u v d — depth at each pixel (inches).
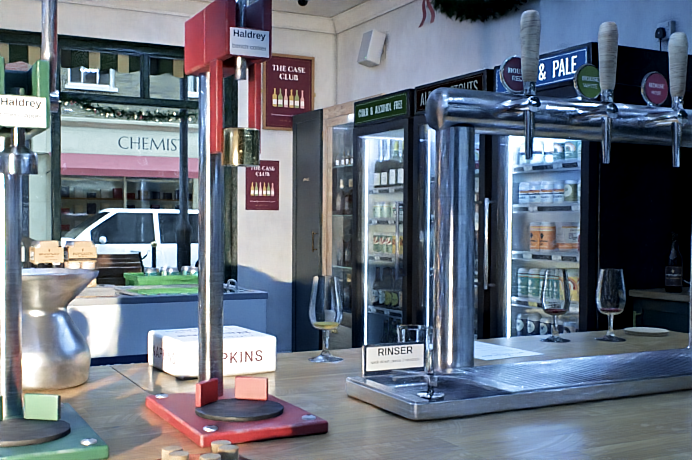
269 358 56.28
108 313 140.79
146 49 265.52
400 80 252.84
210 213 44.94
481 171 172.31
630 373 50.92
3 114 35.63
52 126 254.19
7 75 38.63
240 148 40.72
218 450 30.03
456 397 47.97
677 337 74.91
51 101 39.96
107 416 43.54
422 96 191.62
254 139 41.07
